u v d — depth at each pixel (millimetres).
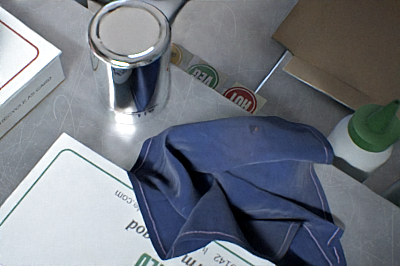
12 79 433
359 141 481
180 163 383
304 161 387
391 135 477
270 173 383
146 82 404
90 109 471
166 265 363
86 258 364
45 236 371
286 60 707
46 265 361
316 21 738
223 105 478
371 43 722
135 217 379
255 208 392
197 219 357
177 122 468
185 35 722
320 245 408
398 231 425
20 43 451
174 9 730
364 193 440
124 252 367
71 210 380
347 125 505
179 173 381
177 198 376
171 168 395
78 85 483
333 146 516
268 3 755
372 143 473
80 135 458
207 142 390
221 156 391
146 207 378
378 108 490
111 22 397
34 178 391
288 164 385
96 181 392
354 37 727
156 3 733
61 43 505
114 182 392
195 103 478
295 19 731
